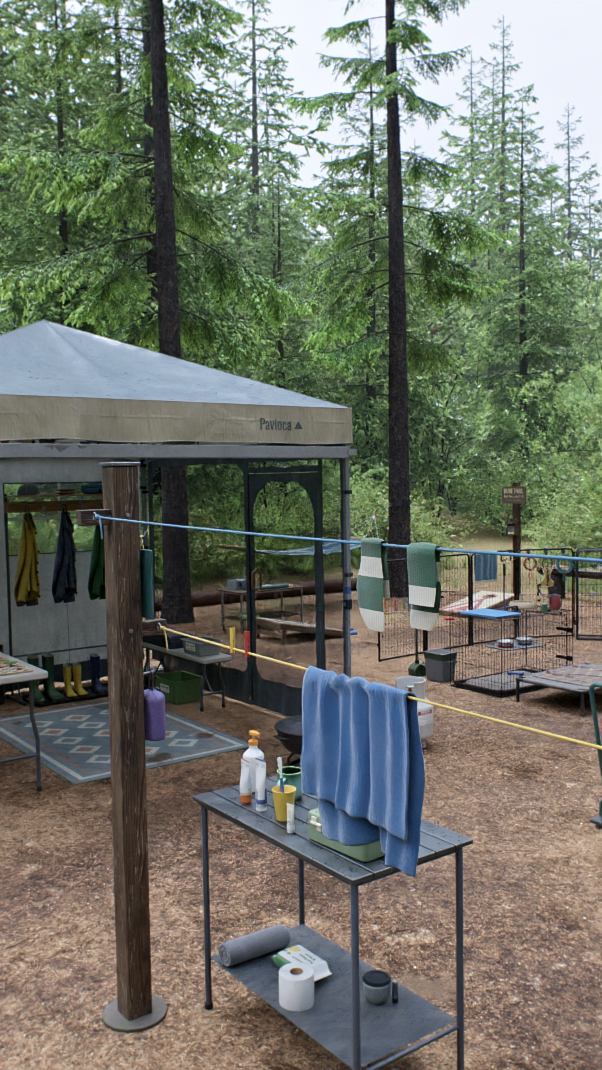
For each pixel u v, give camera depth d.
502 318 25.149
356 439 22.258
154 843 4.710
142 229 18.158
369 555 1.904
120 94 17.785
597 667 7.912
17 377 5.428
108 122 12.138
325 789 2.419
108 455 5.180
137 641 3.102
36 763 5.536
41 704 7.636
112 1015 3.173
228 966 3.133
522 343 25.042
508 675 8.310
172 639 7.762
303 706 2.468
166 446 5.389
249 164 34.384
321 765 2.425
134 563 3.085
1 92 27.080
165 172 11.800
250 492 7.364
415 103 13.148
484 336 25.149
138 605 3.100
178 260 19.370
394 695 2.190
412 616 1.831
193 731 6.803
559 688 7.197
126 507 3.061
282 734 5.757
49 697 7.835
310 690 2.447
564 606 13.041
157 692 3.173
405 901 4.012
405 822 2.166
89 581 8.258
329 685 2.387
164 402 5.481
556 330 24.881
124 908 3.119
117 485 3.039
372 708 2.246
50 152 10.951
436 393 22.341
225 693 7.828
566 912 3.888
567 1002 3.227
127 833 3.107
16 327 16.280
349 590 6.377
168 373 6.263
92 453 5.125
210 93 17.778
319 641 6.730
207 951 3.209
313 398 6.329
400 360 14.188
